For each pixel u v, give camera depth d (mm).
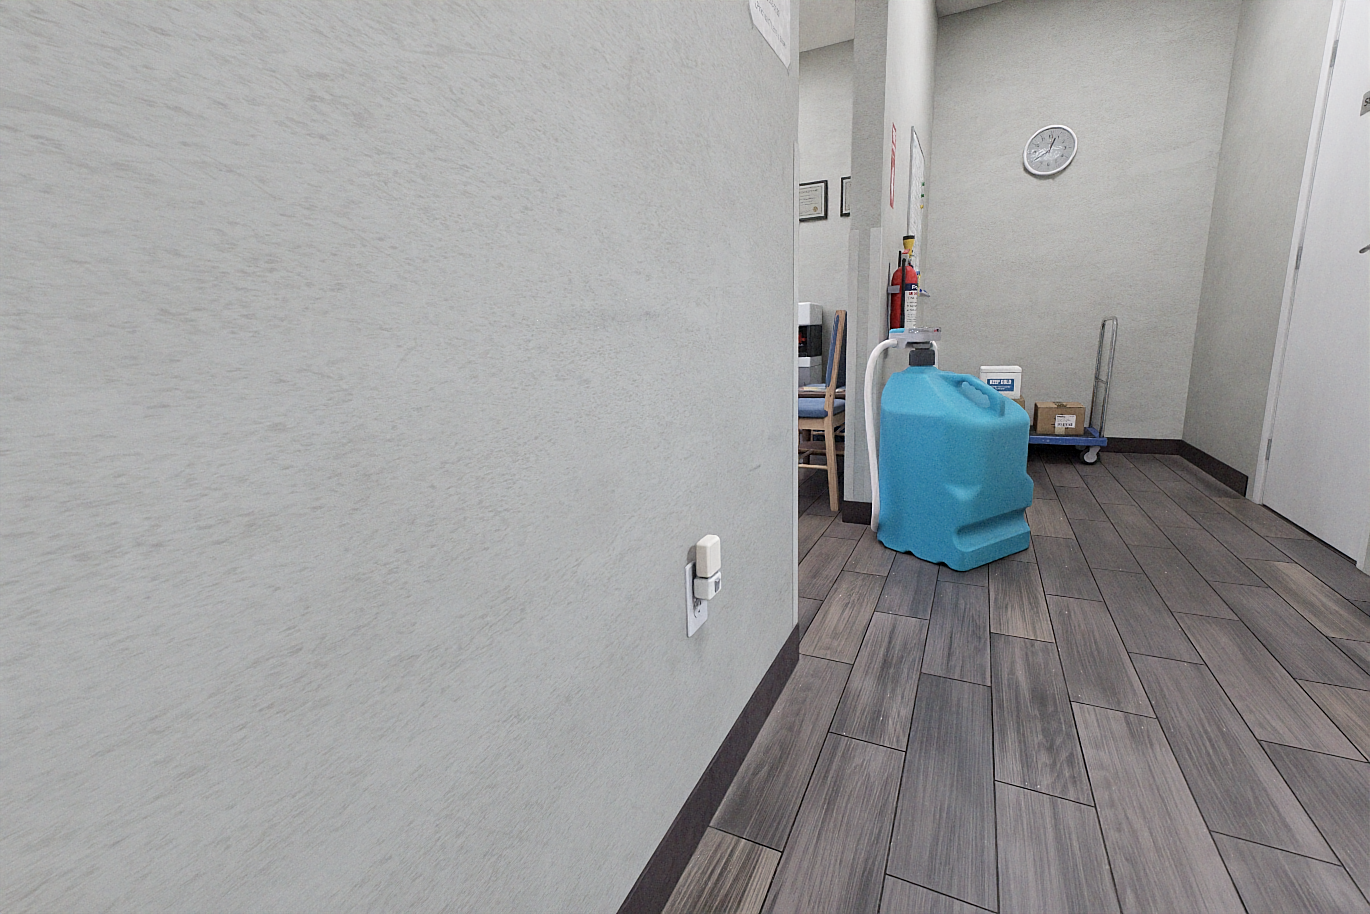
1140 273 3710
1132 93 3583
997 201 3960
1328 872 928
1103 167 3698
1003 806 1057
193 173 327
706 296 928
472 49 493
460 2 480
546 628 616
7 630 275
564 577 639
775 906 885
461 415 500
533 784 611
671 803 909
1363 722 1262
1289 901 883
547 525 609
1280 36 2840
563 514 632
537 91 564
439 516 485
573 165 617
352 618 422
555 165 592
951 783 1112
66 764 295
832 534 2498
